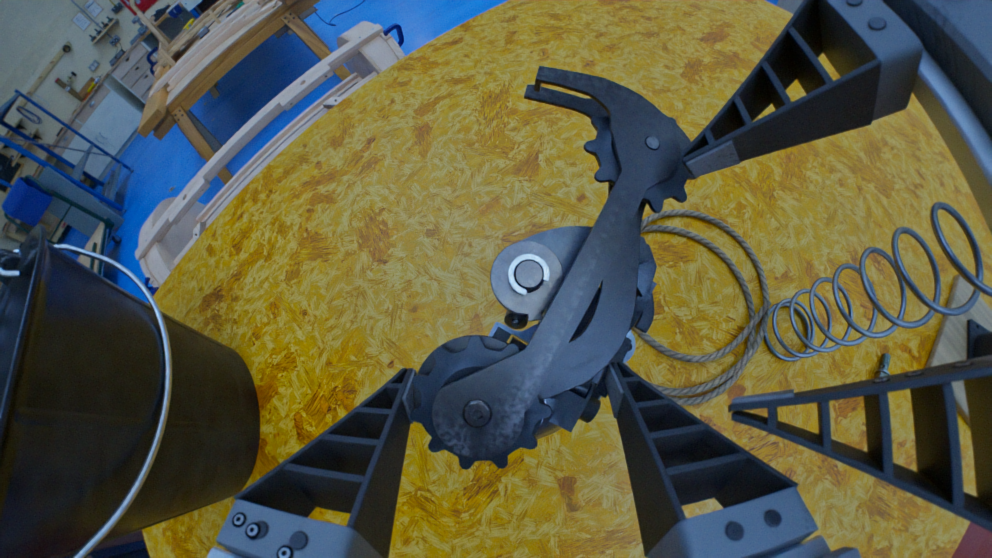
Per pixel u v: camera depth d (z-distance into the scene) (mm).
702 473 69
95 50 2102
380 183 399
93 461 118
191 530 279
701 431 79
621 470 243
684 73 380
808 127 66
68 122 2103
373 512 69
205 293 410
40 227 129
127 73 2553
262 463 299
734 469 69
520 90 414
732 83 361
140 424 163
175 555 268
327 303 353
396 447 92
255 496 63
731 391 245
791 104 62
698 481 71
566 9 482
